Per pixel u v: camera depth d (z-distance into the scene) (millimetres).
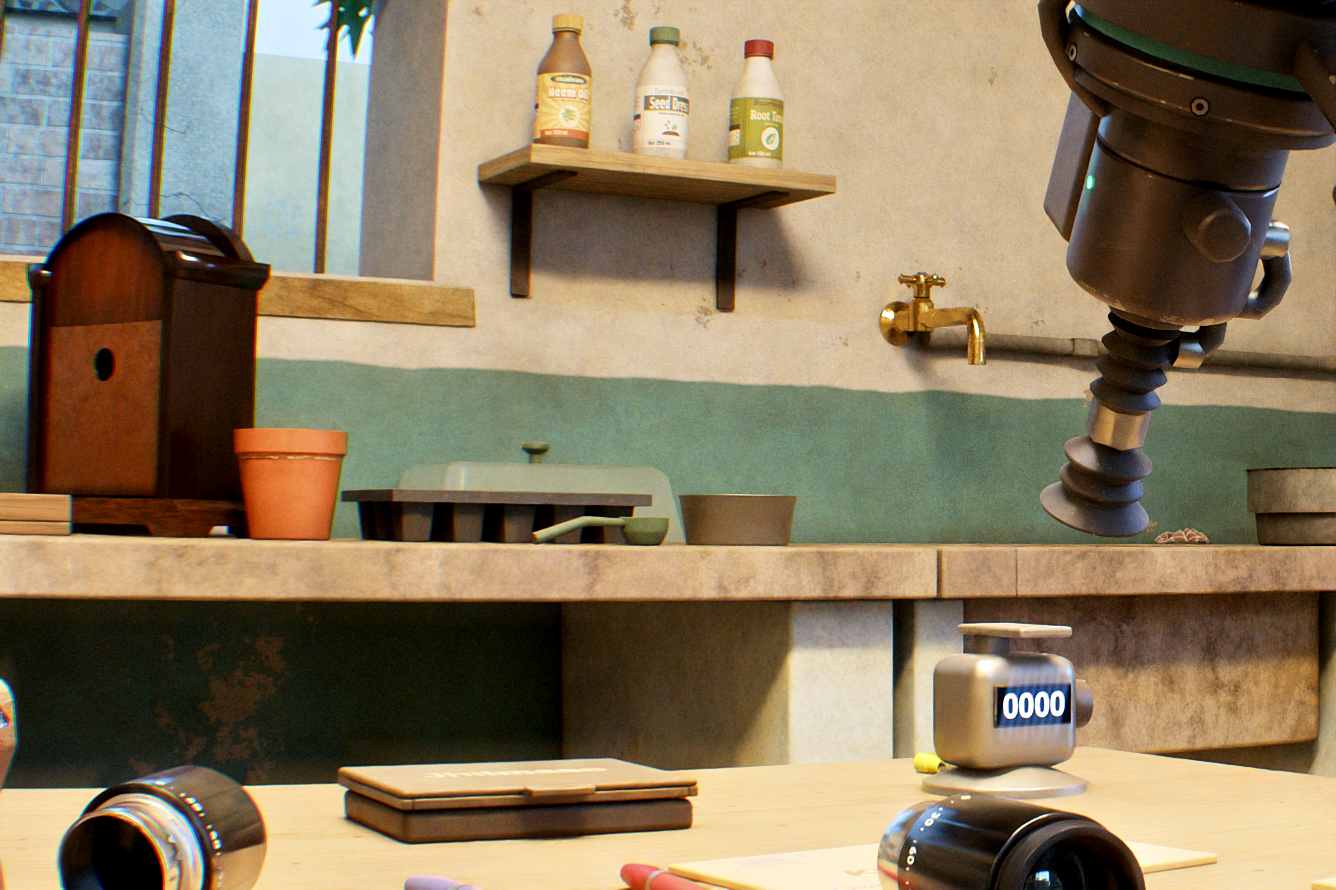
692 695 2257
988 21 2968
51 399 1944
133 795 488
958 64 2934
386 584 1785
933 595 2146
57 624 2136
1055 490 487
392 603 2400
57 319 1948
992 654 890
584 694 2475
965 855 506
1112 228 449
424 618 2425
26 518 1700
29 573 1578
